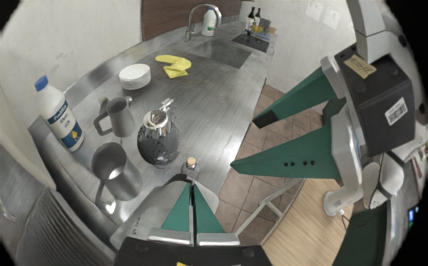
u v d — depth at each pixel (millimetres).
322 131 68
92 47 435
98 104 491
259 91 639
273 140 1681
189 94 565
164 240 75
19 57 149
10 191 87
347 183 53
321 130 69
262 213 1179
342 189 430
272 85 2370
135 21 554
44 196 171
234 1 1344
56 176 304
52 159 330
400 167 143
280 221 473
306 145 75
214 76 661
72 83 431
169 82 599
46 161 319
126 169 263
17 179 109
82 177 327
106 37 470
